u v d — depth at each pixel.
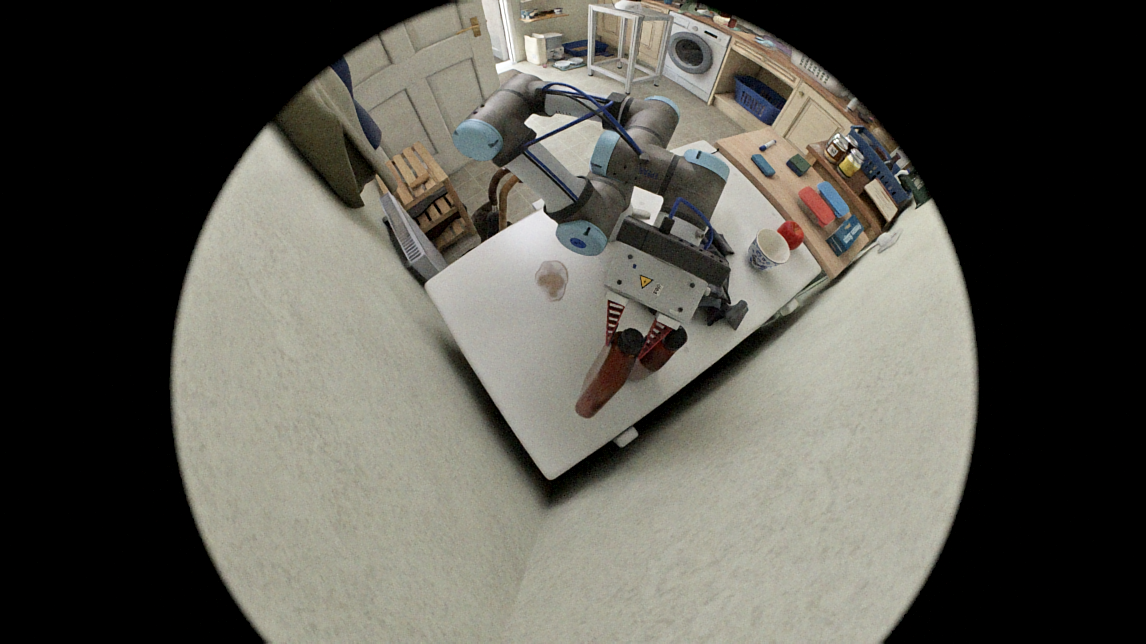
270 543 0.099
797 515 0.163
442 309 0.660
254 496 0.106
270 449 0.140
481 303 0.660
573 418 0.633
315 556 0.128
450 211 1.302
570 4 1.177
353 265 0.467
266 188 0.213
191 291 0.082
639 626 0.166
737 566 0.164
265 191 0.211
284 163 0.274
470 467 0.478
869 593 0.067
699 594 0.162
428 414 0.455
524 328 0.653
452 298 0.662
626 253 0.362
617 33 1.552
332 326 0.309
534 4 1.083
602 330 0.651
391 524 0.225
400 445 0.325
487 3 0.988
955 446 0.068
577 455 0.625
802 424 0.265
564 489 0.816
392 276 0.690
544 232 0.676
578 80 1.752
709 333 0.648
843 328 0.383
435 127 1.216
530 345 0.649
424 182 1.088
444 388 0.603
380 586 0.164
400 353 0.486
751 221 0.679
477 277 0.667
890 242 0.464
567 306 0.657
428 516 0.287
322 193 0.435
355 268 0.470
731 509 0.234
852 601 0.072
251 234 0.178
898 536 0.076
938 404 0.102
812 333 0.504
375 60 0.564
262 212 0.203
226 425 0.105
